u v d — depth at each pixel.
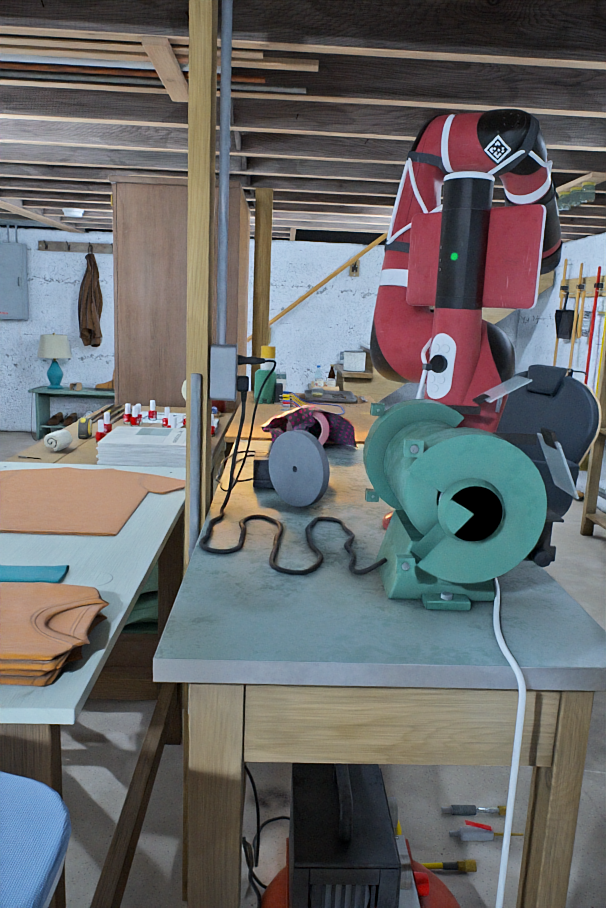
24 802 0.479
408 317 1.320
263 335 3.738
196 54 1.153
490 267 1.157
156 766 1.649
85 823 1.683
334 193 3.670
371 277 6.382
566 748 0.839
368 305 6.430
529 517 0.831
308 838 1.129
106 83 2.012
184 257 3.095
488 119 1.262
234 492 1.455
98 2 1.605
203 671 0.765
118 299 3.121
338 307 6.422
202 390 1.263
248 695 0.817
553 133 2.465
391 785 1.866
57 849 0.441
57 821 0.463
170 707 1.846
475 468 0.817
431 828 1.716
